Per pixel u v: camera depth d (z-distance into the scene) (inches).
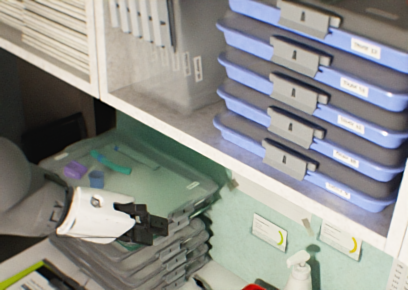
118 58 29.92
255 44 23.76
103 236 36.29
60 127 112.17
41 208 31.53
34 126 108.65
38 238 108.29
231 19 25.10
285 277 51.00
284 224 48.22
